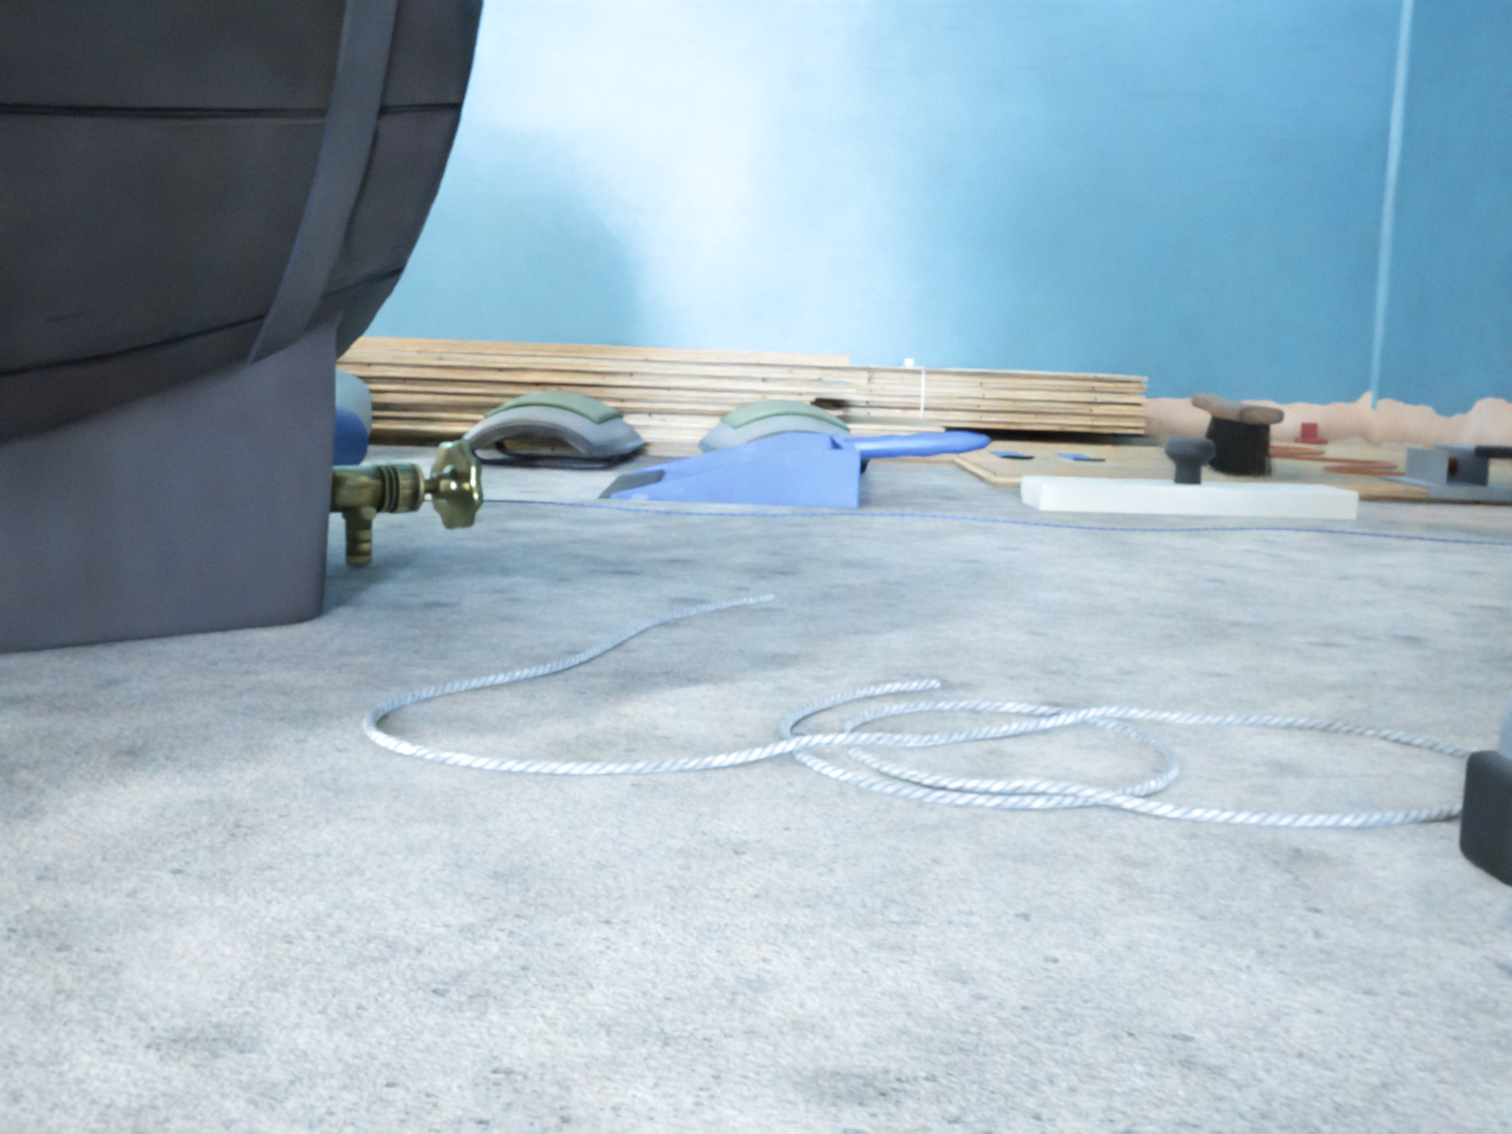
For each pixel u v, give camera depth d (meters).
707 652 0.661
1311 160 2.342
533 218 2.348
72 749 0.474
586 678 0.601
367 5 0.575
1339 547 1.141
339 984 0.310
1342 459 1.916
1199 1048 0.296
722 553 0.980
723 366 1.834
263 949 0.326
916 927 0.353
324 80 0.575
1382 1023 0.310
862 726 0.541
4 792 0.428
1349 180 2.346
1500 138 2.022
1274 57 2.322
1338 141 2.339
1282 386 2.387
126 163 0.524
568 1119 0.260
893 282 2.363
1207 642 0.729
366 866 0.380
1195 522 1.282
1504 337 1.992
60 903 0.348
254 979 0.311
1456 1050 0.299
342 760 0.473
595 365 1.788
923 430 1.798
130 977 0.310
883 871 0.390
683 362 2.085
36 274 0.526
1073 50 2.319
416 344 2.125
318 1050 0.281
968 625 0.751
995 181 2.344
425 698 0.553
